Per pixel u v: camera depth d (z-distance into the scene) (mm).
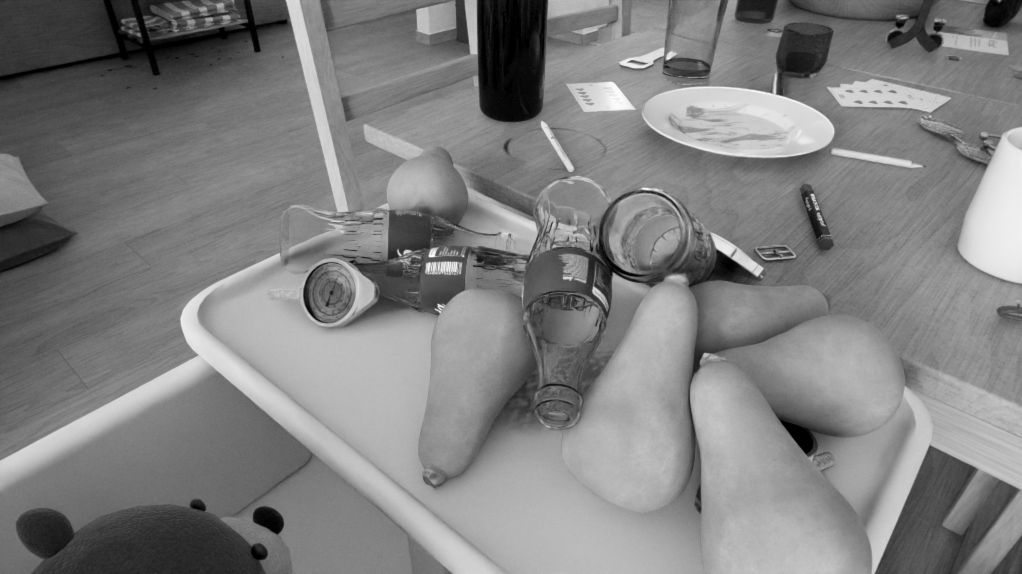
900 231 556
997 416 400
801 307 407
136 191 2193
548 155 673
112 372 1483
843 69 920
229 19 3373
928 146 703
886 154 685
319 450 362
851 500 347
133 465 424
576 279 352
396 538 501
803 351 346
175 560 254
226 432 473
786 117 730
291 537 501
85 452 395
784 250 529
